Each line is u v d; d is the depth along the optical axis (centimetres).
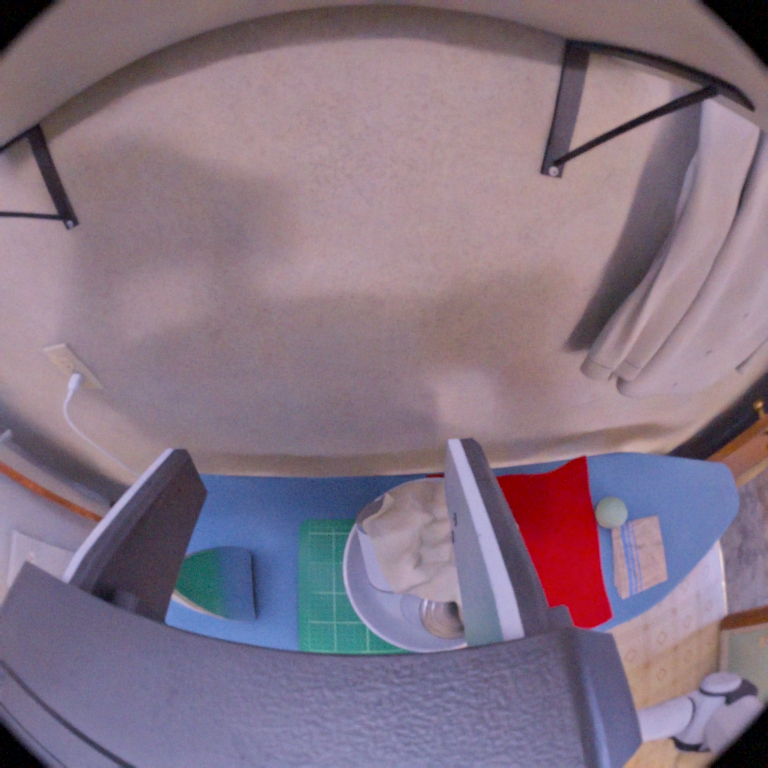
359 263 29.2
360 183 22.6
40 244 20.4
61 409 49.0
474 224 25.8
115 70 9.9
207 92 14.6
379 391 47.3
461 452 8.2
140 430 56.5
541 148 19.2
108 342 34.8
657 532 46.5
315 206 24.1
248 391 46.0
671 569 42.0
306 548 49.6
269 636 41.1
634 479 54.0
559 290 31.8
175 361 39.4
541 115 16.8
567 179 21.2
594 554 46.7
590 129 16.8
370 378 44.6
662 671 74.8
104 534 5.4
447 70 14.8
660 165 17.5
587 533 49.1
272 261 28.4
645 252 26.1
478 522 5.9
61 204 17.7
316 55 13.7
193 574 27.8
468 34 12.2
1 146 7.3
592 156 18.9
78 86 8.3
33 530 38.6
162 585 6.5
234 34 11.2
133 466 75.5
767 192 10.7
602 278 29.9
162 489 7.6
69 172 15.8
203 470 74.9
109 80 10.7
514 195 23.1
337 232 26.4
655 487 52.5
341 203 24.0
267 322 34.9
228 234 25.3
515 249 27.8
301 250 27.6
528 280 30.9
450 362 42.2
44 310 27.9
